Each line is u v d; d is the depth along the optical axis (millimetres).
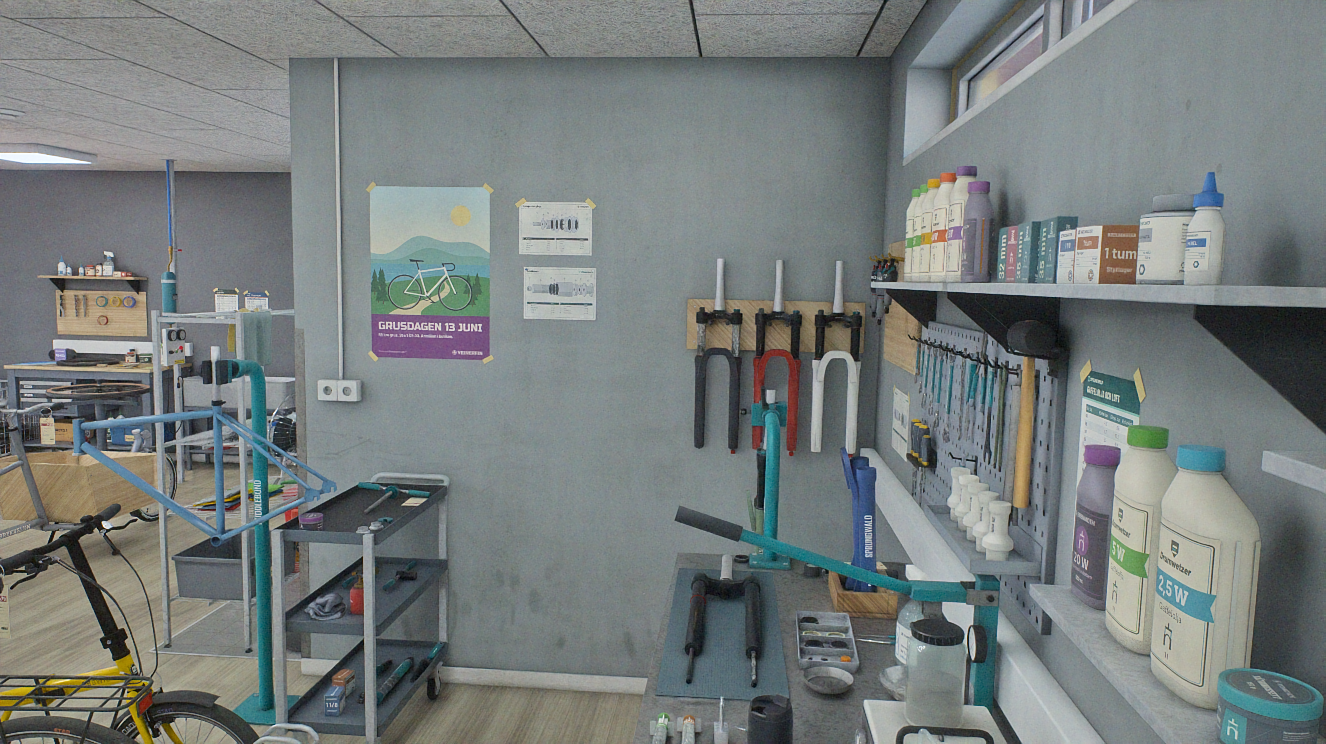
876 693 1876
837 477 3685
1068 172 1550
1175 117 1169
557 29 3210
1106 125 1392
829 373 3646
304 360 3834
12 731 2112
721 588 2388
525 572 3843
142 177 8117
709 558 2762
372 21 3155
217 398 3218
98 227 8201
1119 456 1174
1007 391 1804
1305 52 900
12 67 3997
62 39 3488
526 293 3721
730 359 3545
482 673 3893
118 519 6360
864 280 3597
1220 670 880
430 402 3804
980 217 1769
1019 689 1559
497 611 3871
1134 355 1270
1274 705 777
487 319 3746
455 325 3760
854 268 3596
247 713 3588
